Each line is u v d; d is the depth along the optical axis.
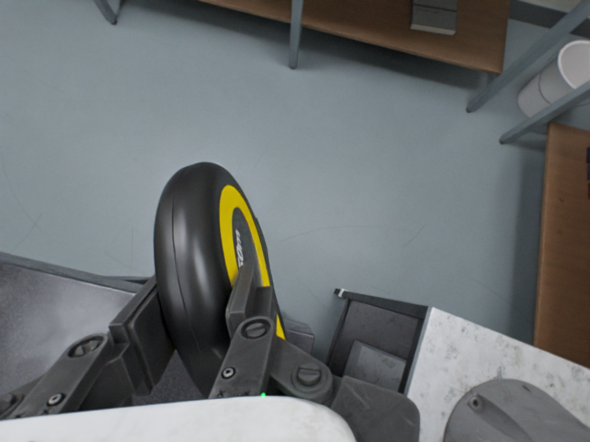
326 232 1.340
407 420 0.064
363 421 0.065
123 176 1.333
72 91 1.396
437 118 1.484
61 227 1.275
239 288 0.106
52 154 1.333
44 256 1.249
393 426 0.063
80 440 0.052
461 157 1.451
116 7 1.495
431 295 1.315
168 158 1.362
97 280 0.418
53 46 1.433
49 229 1.271
